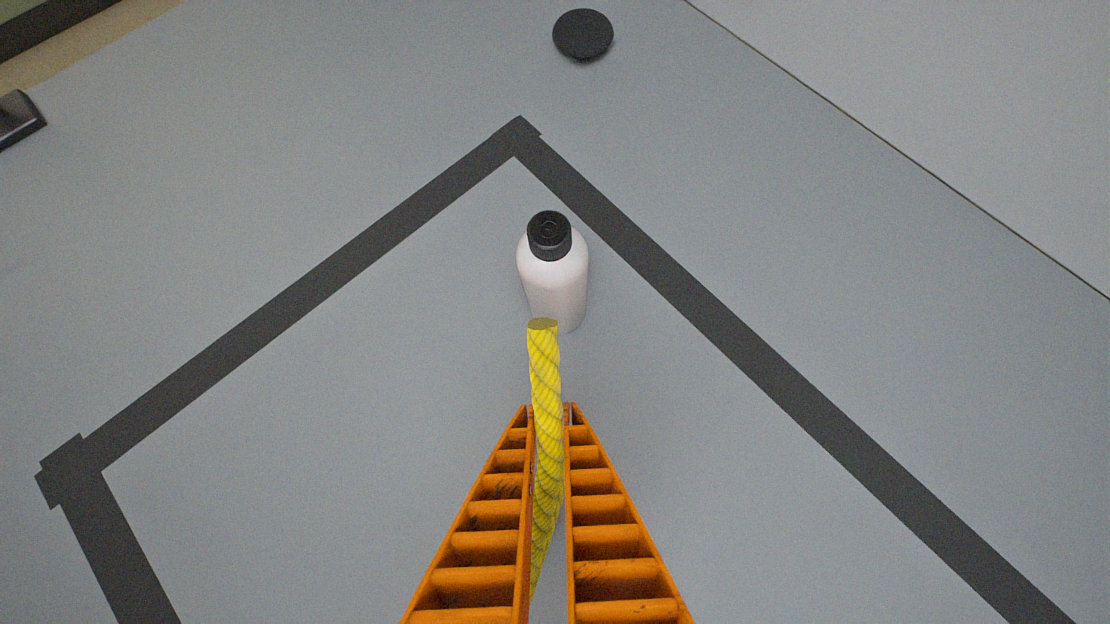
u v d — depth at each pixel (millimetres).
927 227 455
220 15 567
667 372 412
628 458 389
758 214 463
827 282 438
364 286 445
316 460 393
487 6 564
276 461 393
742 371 411
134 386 417
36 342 432
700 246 453
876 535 367
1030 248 446
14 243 467
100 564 369
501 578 118
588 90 518
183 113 518
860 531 368
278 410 407
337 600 358
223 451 397
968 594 352
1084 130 361
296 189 482
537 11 560
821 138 492
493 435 397
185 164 495
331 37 552
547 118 507
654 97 514
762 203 467
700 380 409
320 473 389
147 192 484
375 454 394
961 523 368
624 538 128
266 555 370
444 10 563
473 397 408
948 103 420
